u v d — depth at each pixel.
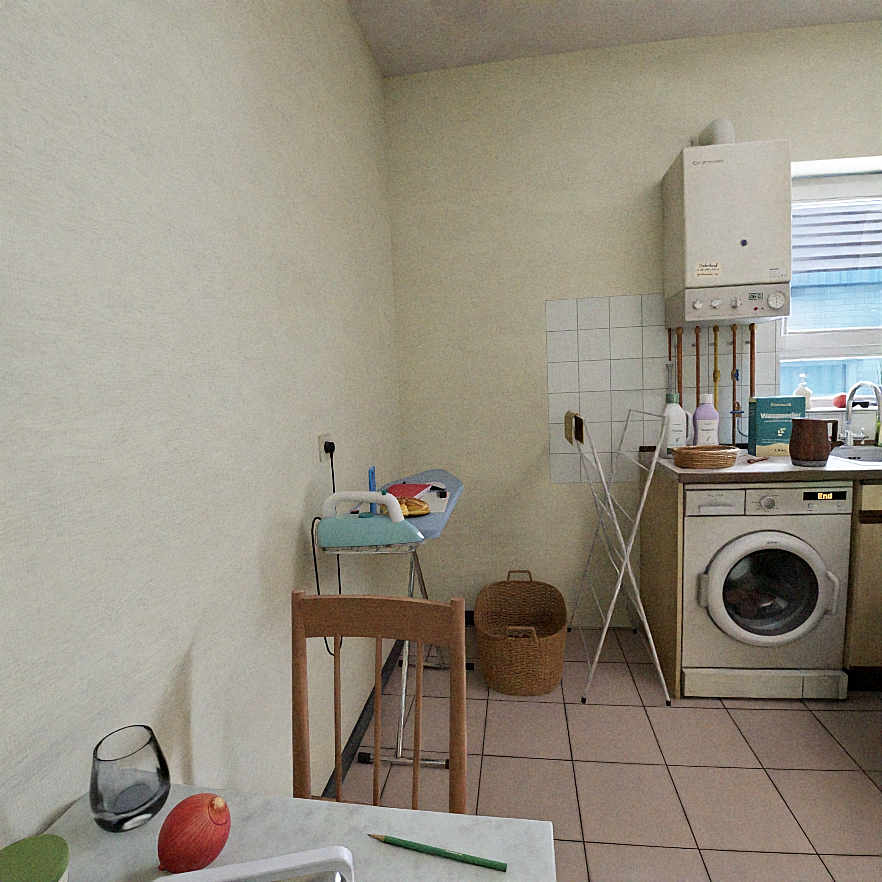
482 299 2.375
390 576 2.213
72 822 0.557
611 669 2.070
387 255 2.337
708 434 2.060
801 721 1.670
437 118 2.320
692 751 1.572
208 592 0.924
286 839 0.533
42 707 0.584
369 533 1.246
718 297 1.948
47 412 0.611
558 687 1.966
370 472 1.401
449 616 0.874
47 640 0.597
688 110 2.149
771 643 1.754
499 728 1.741
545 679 1.904
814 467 1.724
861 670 1.729
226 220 1.019
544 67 2.223
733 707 1.773
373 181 2.132
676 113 2.158
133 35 0.759
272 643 1.154
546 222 2.293
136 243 0.768
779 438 1.993
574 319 2.318
